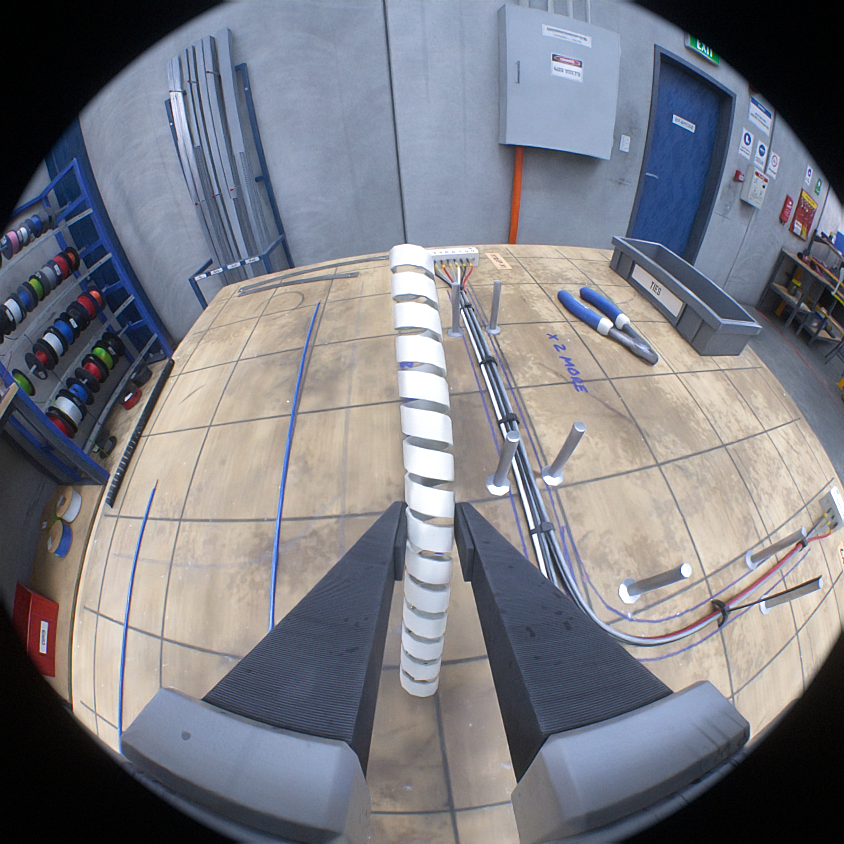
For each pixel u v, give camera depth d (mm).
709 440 214
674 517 176
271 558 178
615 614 143
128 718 78
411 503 85
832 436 1039
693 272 343
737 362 284
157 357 1913
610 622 140
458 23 690
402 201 1578
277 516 195
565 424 237
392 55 844
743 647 101
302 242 1675
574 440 168
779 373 1497
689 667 108
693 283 350
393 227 1696
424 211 1633
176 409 275
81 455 940
